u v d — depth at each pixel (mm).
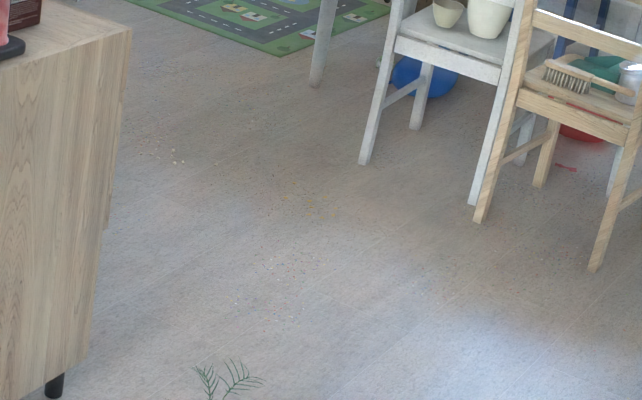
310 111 5048
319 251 4104
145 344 3505
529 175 4868
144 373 3391
